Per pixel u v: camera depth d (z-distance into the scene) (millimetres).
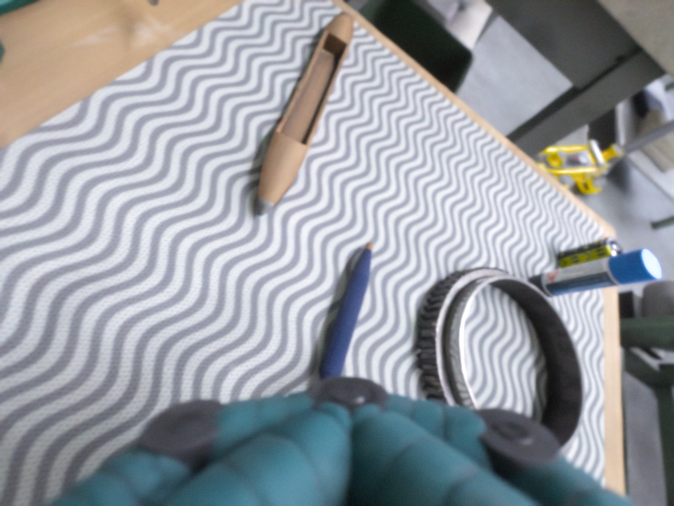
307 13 302
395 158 284
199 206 195
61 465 133
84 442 138
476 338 251
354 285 204
